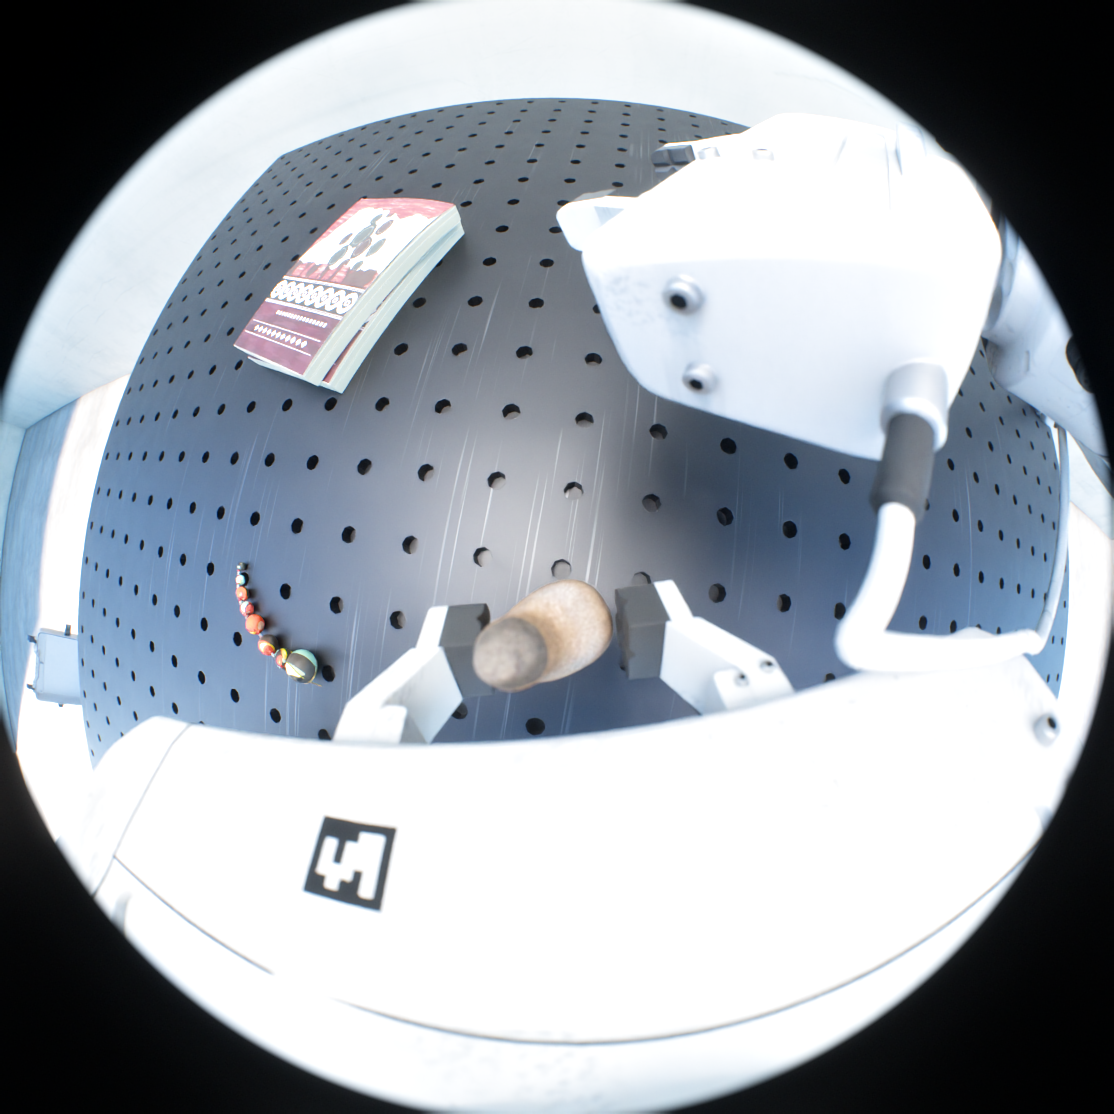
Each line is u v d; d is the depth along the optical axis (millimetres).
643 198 58
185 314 311
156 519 272
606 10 158
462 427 255
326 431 263
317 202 314
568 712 230
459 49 249
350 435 261
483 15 174
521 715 232
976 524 219
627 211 56
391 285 246
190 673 251
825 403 52
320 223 304
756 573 232
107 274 508
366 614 245
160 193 343
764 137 59
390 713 63
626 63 272
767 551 233
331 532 253
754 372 56
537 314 263
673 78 285
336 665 243
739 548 234
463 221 283
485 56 271
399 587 246
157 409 292
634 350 68
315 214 309
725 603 231
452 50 249
